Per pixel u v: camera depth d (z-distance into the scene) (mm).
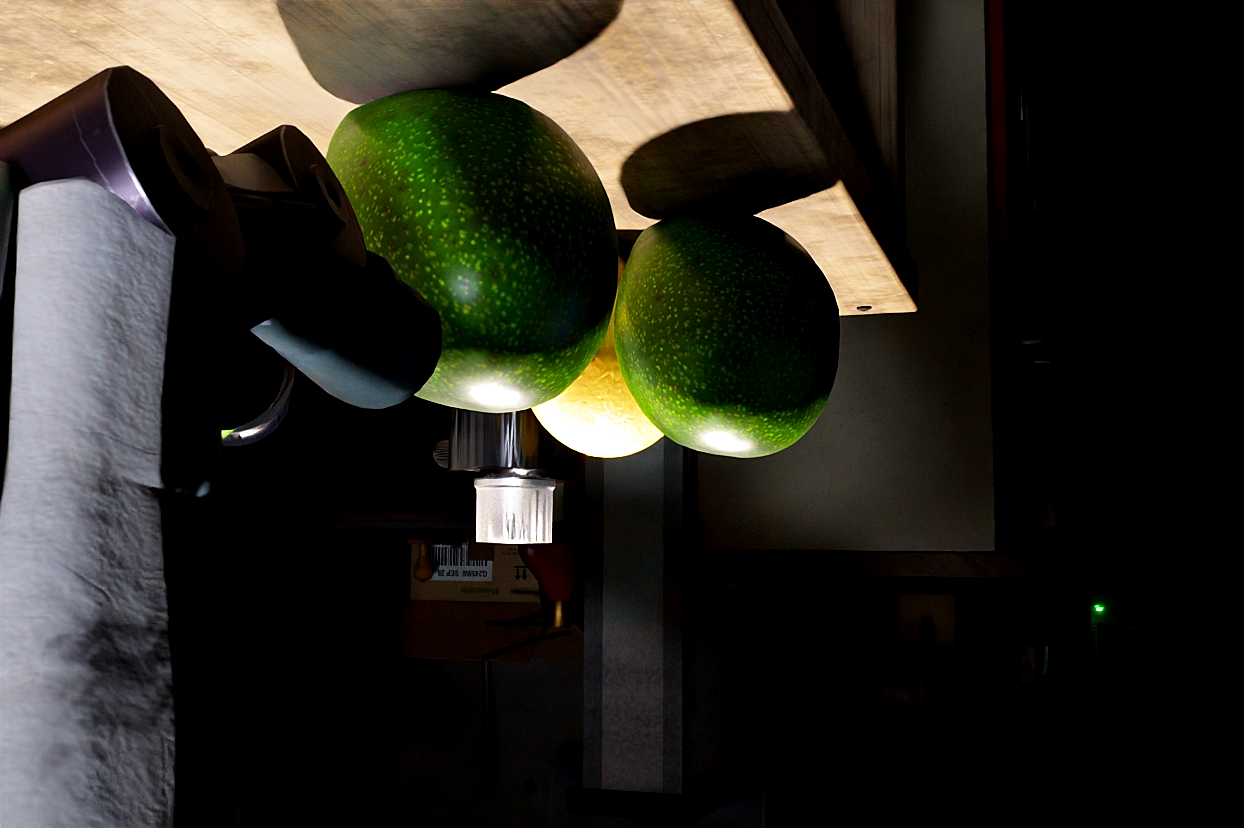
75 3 311
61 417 76
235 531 4020
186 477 77
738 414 410
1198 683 3110
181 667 67
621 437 532
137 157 90
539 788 3627
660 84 356
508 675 3686
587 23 318
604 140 402
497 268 298
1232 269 3164
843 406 1823
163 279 87
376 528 2219
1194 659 2843
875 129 626
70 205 87
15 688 63
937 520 1768
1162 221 3225
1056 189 2931
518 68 346
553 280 302
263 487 4001
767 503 1846
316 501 2271
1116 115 2808
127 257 86
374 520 2221
